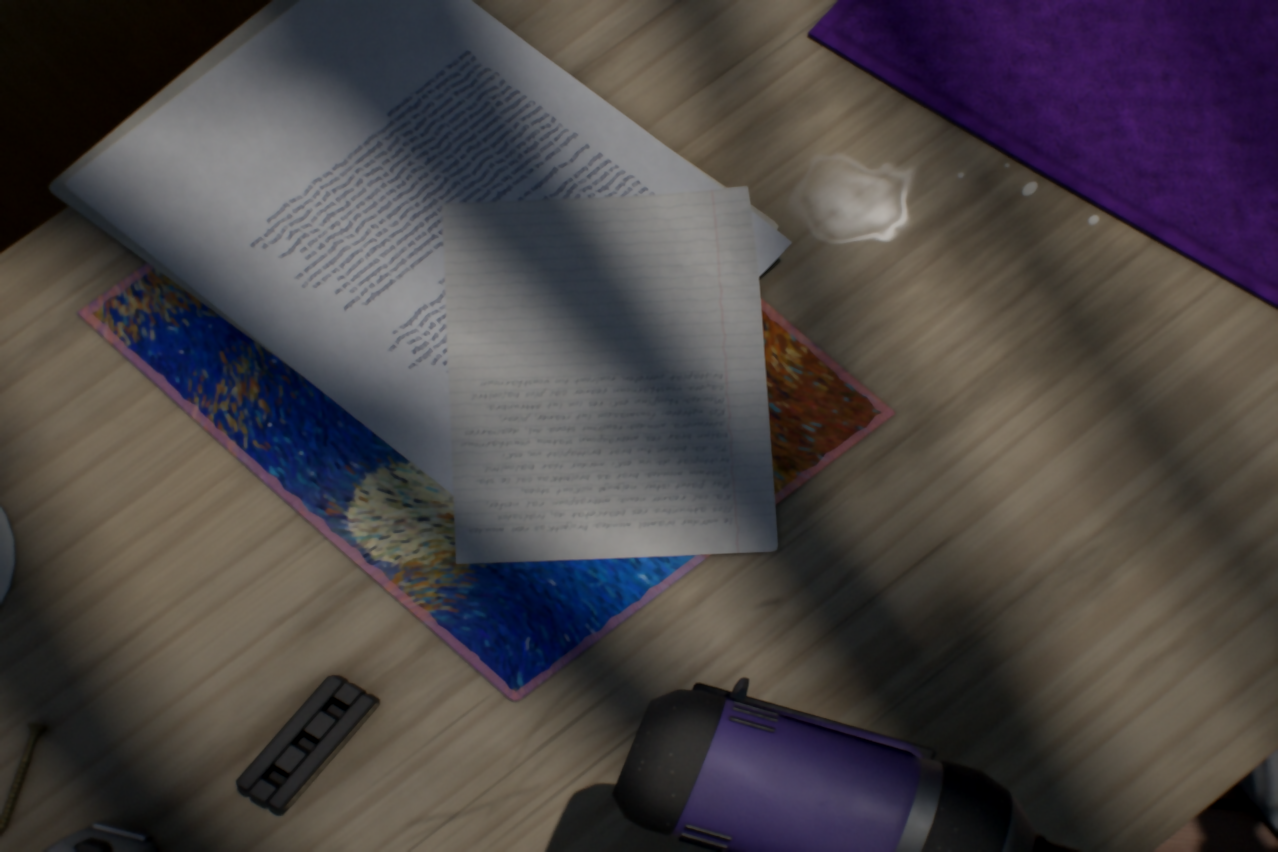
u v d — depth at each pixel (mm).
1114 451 893
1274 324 905
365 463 891
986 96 922
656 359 899
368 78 927
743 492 888
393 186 916
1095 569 882
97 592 881
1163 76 924
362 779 864
